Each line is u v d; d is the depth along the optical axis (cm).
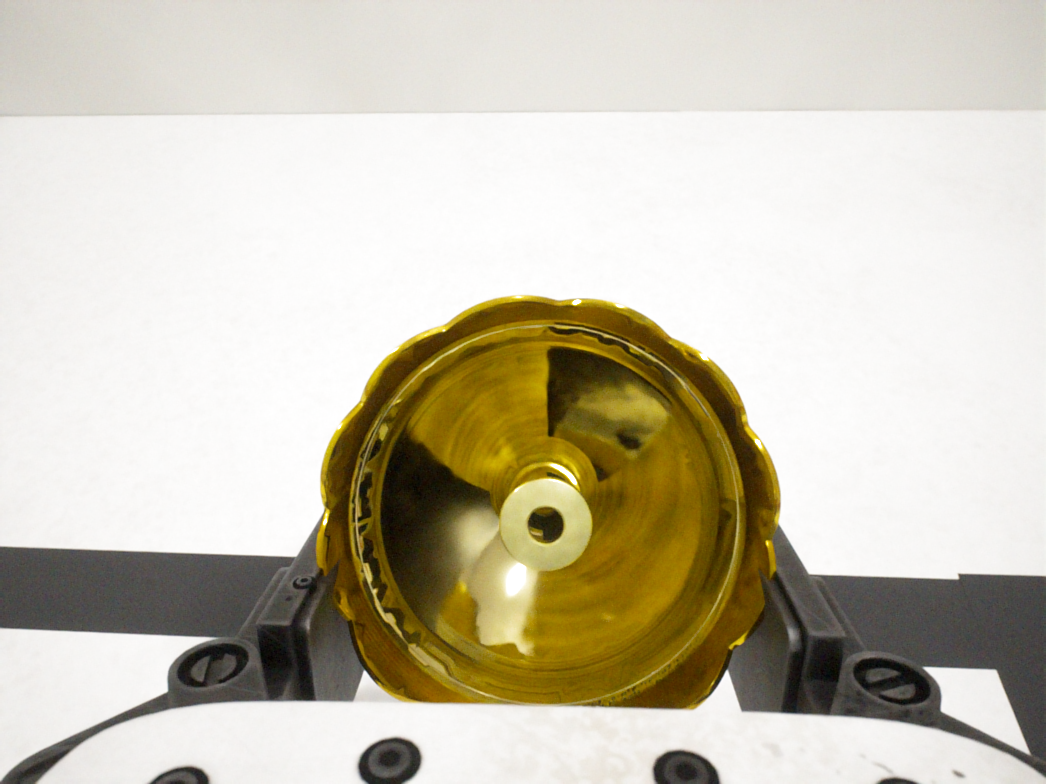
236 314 36.4
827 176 43.6
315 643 11.3
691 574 13.9
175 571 26.3
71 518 28.1
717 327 34.6
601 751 6.9
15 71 50.6
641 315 11.9
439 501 14.9
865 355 33.0
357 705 7.5
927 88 48.2
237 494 28.7
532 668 14.1
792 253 38.4
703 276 37.3
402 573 14.2
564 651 14.3
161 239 41.2
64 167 47.3
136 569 26.4
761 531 12.3
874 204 41.4
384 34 47.6
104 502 28.6
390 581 13.9
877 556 25.9
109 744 7.1
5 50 49.6
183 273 38.9
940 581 25.1
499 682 13.6
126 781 6.7
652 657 13.4
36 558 26.9
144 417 31.7
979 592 24.8
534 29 46.9
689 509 14.2
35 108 52.5
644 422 14.4
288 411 31.7
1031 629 23.8
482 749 6.9
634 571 14.7
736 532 13.0
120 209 43.6
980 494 27.6
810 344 33.6
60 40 49.0
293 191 44.3
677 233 40.0
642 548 14.8
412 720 7.3
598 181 44.0
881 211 40.9
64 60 49.9
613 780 6.5
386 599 13.5
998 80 47.6
